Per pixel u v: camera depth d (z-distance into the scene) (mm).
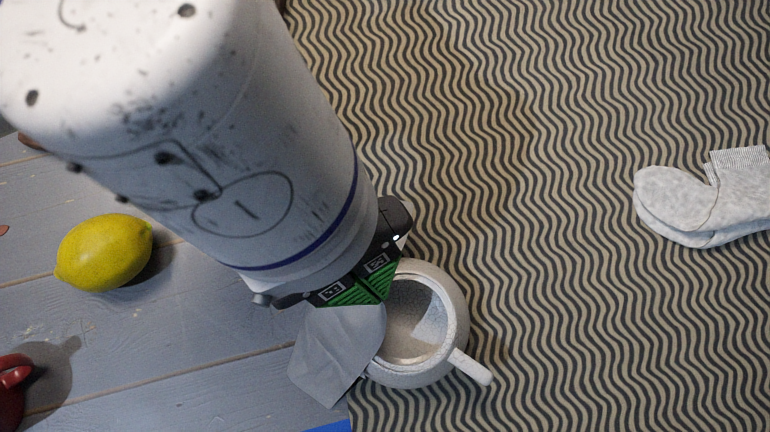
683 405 621
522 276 647
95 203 662
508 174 669
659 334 635
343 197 298
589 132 680
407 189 666
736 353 632
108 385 624
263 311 639
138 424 616
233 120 211
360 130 679
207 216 245
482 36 702
